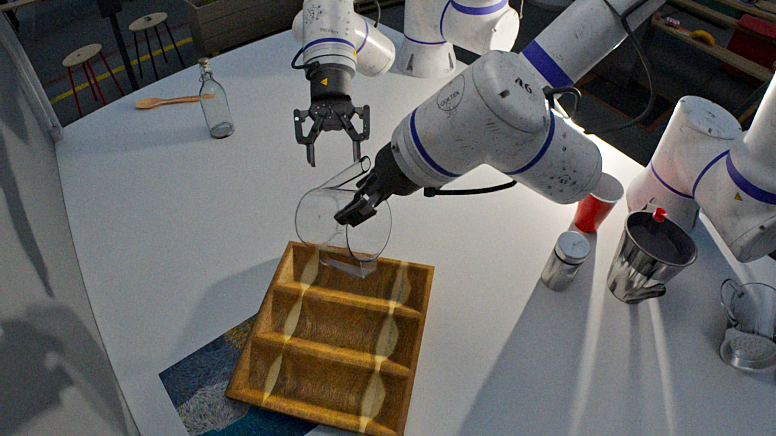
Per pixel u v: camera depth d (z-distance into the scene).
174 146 1.101
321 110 0.736
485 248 0.866
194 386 0.656
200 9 2.896
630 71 2.803
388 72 1.355
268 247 0.866
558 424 0.616
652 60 3.350
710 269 0.815
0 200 0.500
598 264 0.835
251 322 0.746
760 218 0.588
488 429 0.618
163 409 0.623
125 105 1.267
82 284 0.771
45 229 0.678
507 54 0.427
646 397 0.633
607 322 0.741
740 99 3.001
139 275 0.809
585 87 2.900
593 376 0.670
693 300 0.763
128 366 0.671
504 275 0.820
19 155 0.690
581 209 0.862
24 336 0.387
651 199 0.882
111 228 0.896
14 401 0.303
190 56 3.254
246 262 0.839
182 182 1.001
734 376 0.640
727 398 0.613
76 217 0.919
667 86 3.025
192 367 0.680
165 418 0.612
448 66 1.324
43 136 1.005
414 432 0.618
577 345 0.712
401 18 3.677
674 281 0.798
